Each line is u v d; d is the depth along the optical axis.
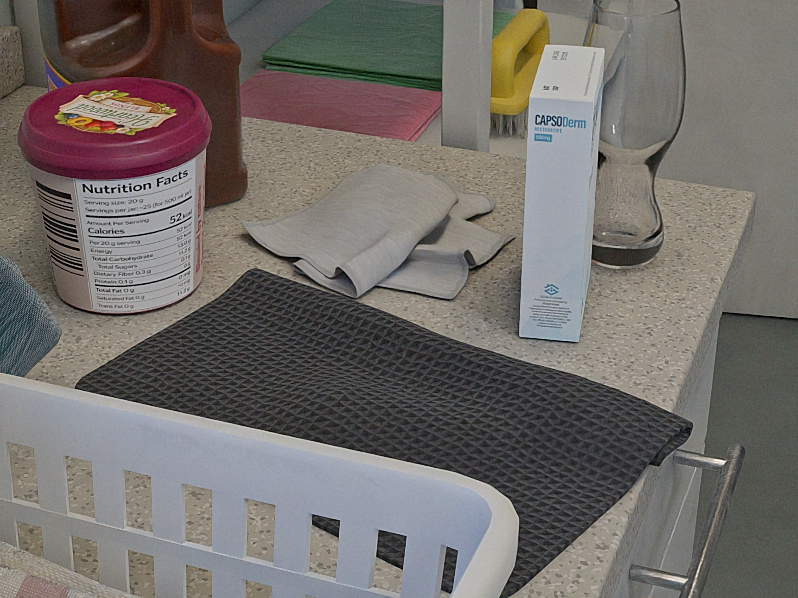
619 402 0.837
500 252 1.026
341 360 0.894
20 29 1.279
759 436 2.441
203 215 0.968
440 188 1.030
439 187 1.031
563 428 0.822
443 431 0.825
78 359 0.908
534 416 0.829
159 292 0.950
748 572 2.151
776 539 2.215
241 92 1.452
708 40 2.535
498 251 1.027
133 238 0.923
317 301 0.932
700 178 2.652
